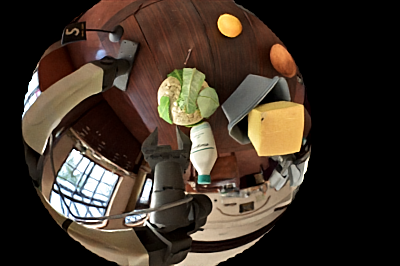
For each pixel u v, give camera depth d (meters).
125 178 1.932
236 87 0.186
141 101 0.318
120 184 1.714
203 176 0.183
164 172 0.118
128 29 0.111
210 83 0.208
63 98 0.052
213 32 0.093
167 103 0.160
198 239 1.425
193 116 0.177
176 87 0.152
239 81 0.168
